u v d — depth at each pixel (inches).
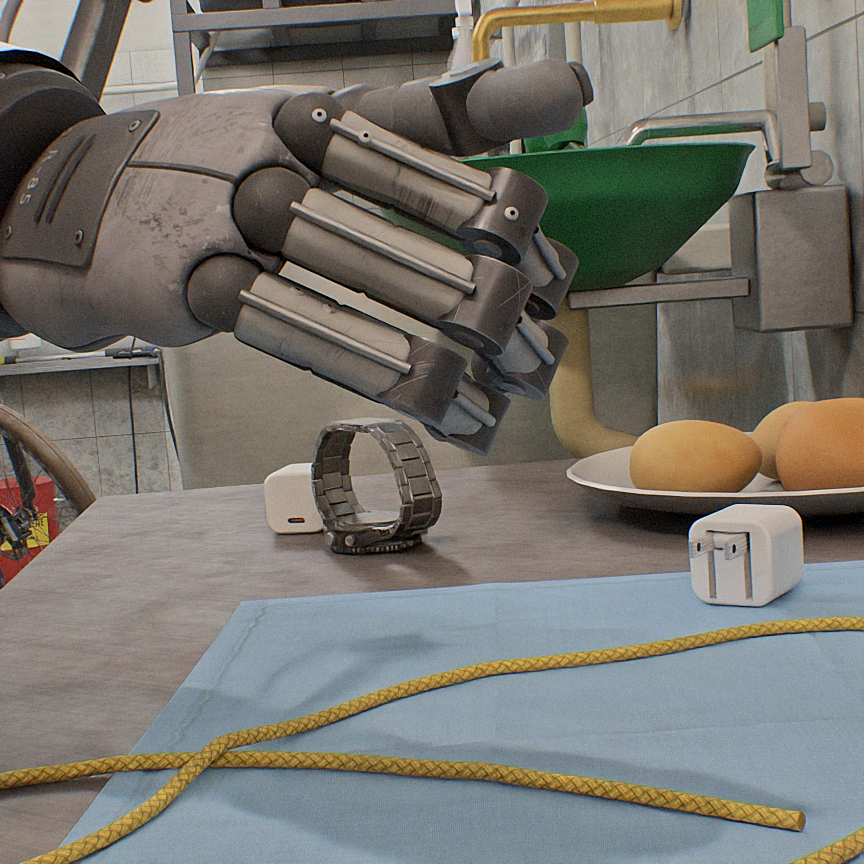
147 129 12.00
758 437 30.79
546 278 11.95
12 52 14.03
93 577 27.30
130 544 30.36
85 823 14.93
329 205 11.14
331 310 11.20
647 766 15.36
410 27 180.65
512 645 20.38
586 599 22.71
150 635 22.62
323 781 15.62
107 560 28.83
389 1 151.40
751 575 21.55
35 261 12.48
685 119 44.67
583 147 42.42
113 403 183.31
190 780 15.58
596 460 31.68
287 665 20.23
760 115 44.76
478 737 16.62
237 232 11.13
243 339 11.29
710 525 21.52
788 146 40.49
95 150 12.32
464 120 11.47
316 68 180.31
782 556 21.45
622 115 79.13
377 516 28.32
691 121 44.67
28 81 13.21
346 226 11.03
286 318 11.05
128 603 24.93
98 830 14.24
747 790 14.51
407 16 151.68
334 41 180.08
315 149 11.30
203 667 20.45
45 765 16.92
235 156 11.24
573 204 40.27
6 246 12.87
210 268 11.10
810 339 49.07
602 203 40.35
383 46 178.03
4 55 13.96
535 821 14.12
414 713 17.71
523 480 34.86
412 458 27.08
